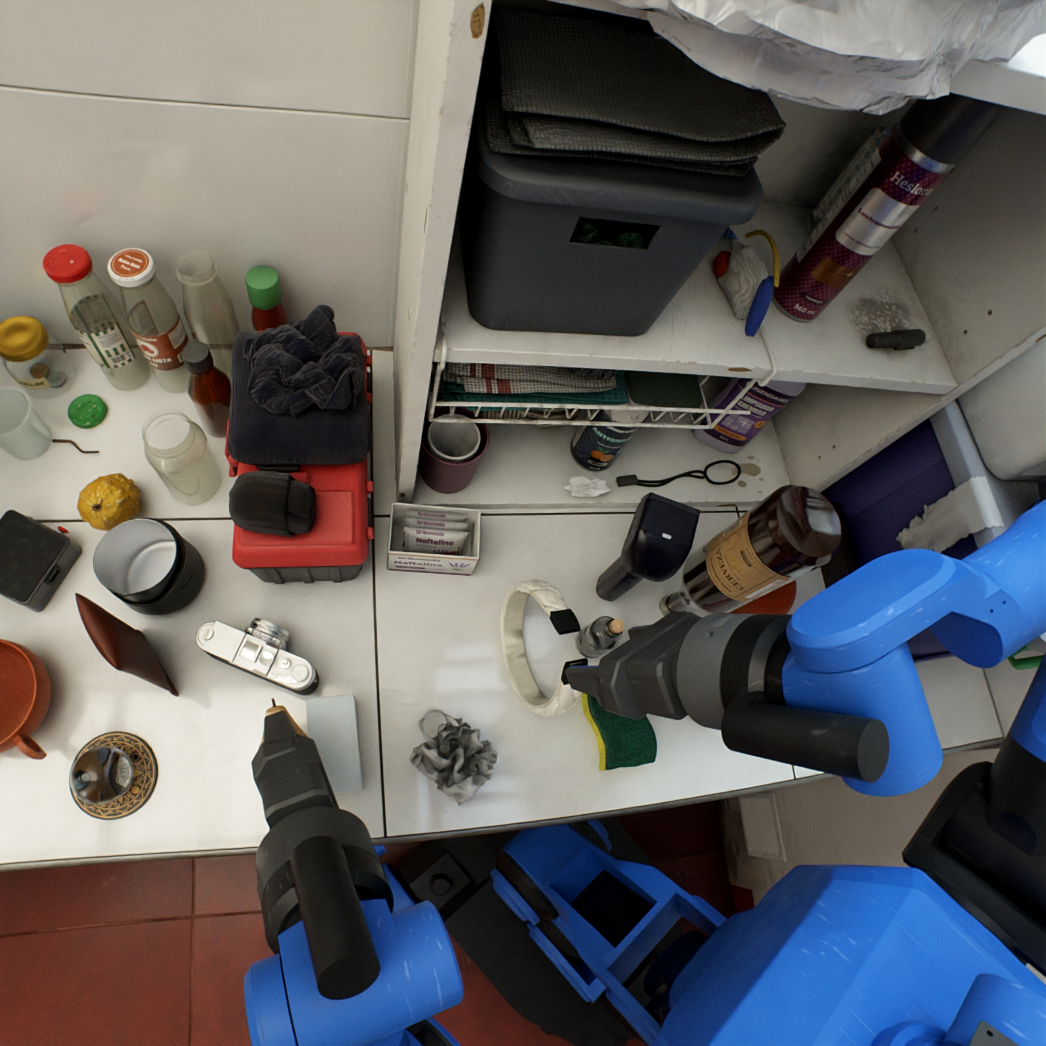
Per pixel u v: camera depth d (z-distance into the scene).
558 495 0.826
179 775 0.623
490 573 0.785
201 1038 1.221
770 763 0.766
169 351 0.710
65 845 0.574
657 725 0.755
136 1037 1.198
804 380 0.592
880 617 0.326
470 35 0.269
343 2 0.452
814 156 0.619
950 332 0.631
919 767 0.339
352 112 0.541
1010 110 0.551
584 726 0.737
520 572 0.794
